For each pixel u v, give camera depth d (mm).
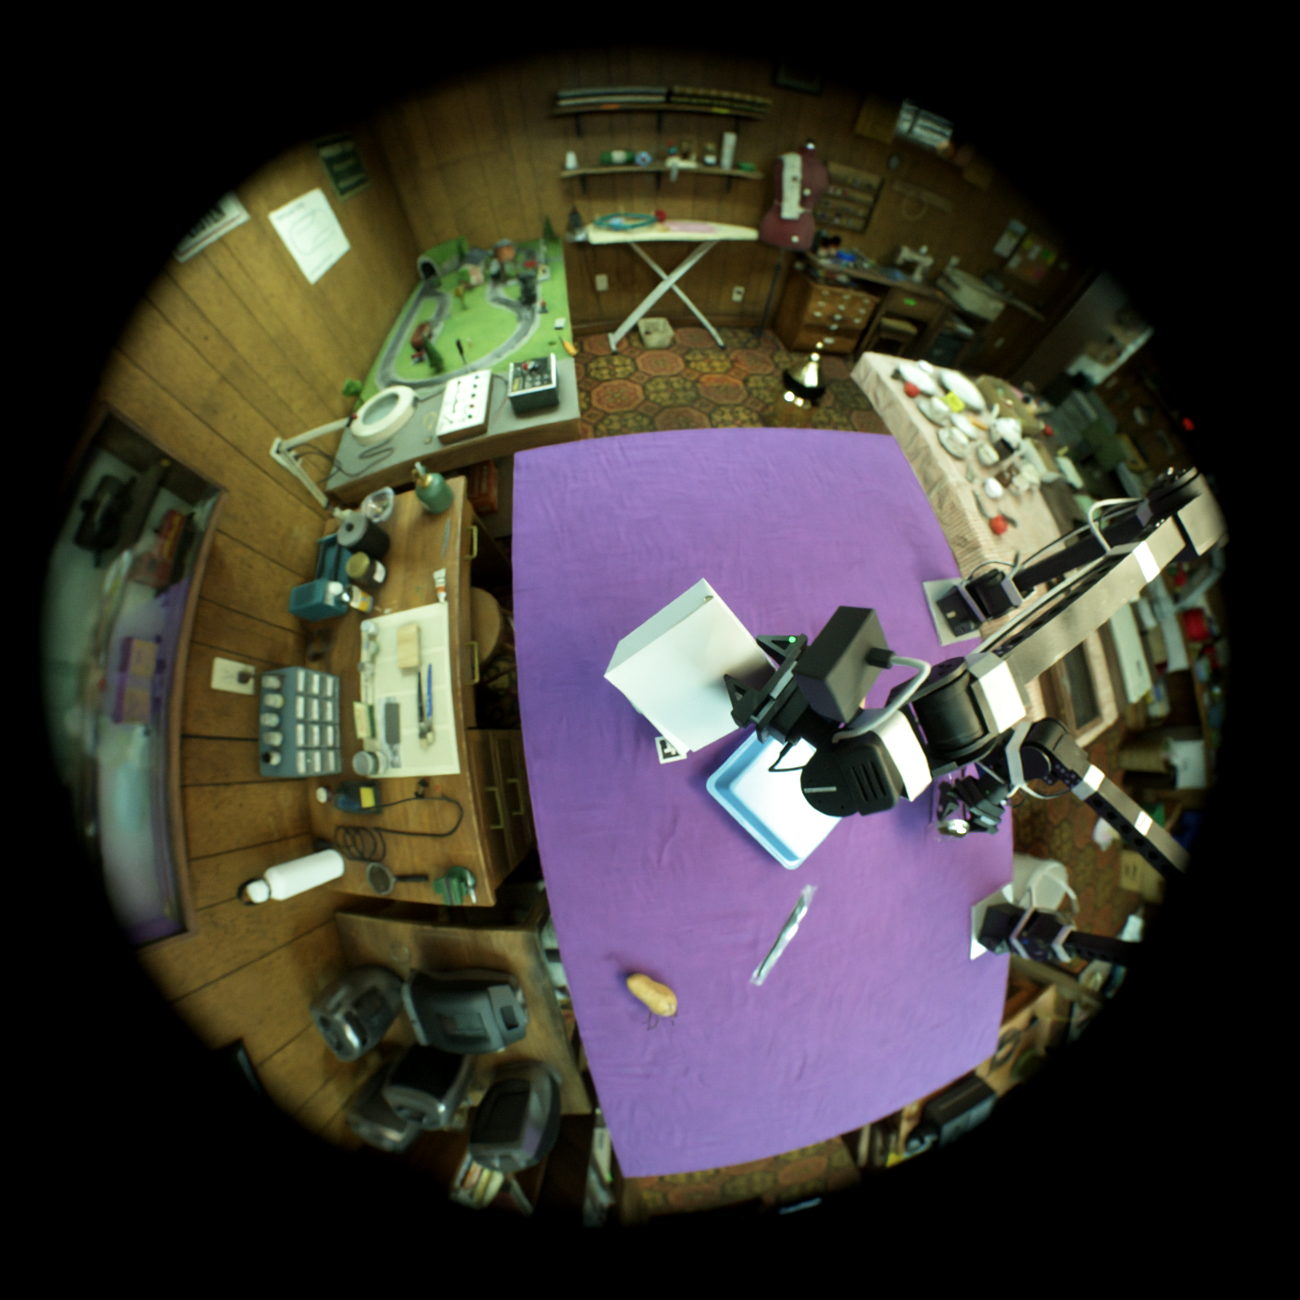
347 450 907
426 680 740
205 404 400
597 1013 444
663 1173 288
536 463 743
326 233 589
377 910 689
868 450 761
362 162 576
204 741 417
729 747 583
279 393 624
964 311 1430
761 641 359
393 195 867
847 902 494
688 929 496
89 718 168
